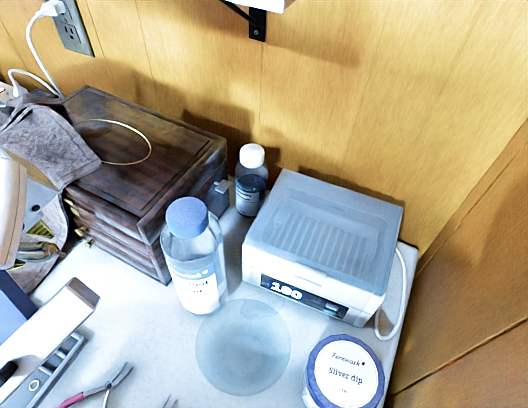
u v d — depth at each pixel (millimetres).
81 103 504
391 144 460
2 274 232
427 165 458
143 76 582
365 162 501
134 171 421
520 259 264
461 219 449
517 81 343
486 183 408
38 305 471
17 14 614
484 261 327
